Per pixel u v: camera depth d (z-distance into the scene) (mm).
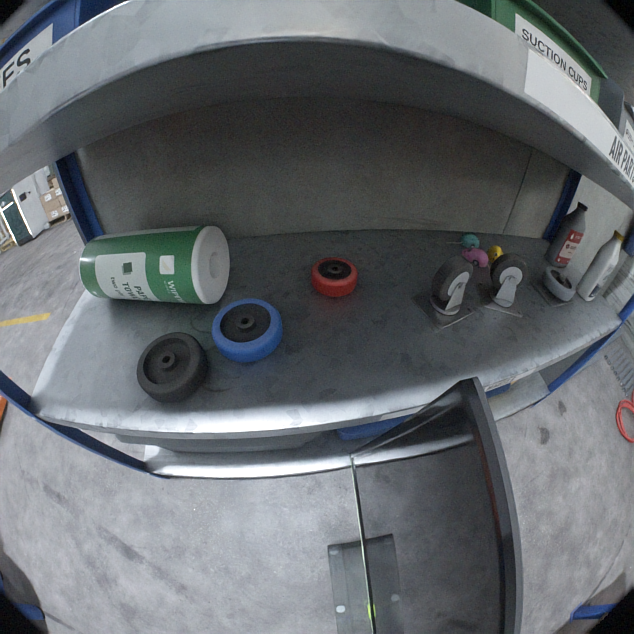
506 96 59
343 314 380
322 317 375
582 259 793
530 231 644
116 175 381
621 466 391
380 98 273
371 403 278
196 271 307
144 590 297
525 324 364
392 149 451
